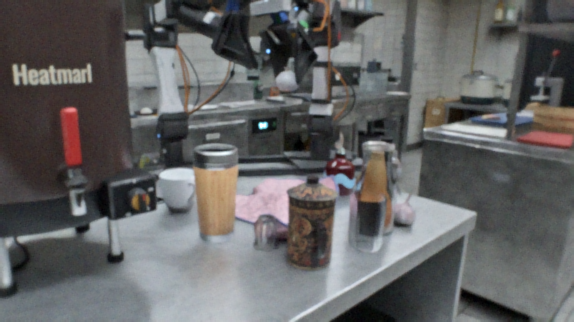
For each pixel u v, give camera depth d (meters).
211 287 0.628
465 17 5.660
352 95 3.792
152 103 2.585
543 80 2.636
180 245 0.763
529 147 1.752
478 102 5.219
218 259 0.715
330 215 0.669
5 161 0.519
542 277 1.790
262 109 2.823
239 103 2.932
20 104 0.510
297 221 0.667
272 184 1.094
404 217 0.863
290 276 0.665
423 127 5.925
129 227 0.836
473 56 5.634
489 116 2.395
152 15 1.131
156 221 0.870
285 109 2.973
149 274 0.660
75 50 0.538
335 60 4.321
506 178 1.839
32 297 0.587
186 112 1.165
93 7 0.552
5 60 0.493
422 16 5.334
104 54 0.580
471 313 2.085
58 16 0.515
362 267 0.698
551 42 2.841
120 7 0.617
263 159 1.361
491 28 5.439
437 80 5.946
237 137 2.721
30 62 0.505
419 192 2.170
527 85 3.007
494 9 5.374
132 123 2.209
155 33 1.171
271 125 2.915
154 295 0.603
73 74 0.541
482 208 1.939
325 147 1.297
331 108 1.262
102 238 0.783
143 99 2.539
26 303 0.573
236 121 2.667
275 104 3.014
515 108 1.785
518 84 1.761
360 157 4.264
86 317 0.547
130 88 2.465
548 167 1.710
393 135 5.839
